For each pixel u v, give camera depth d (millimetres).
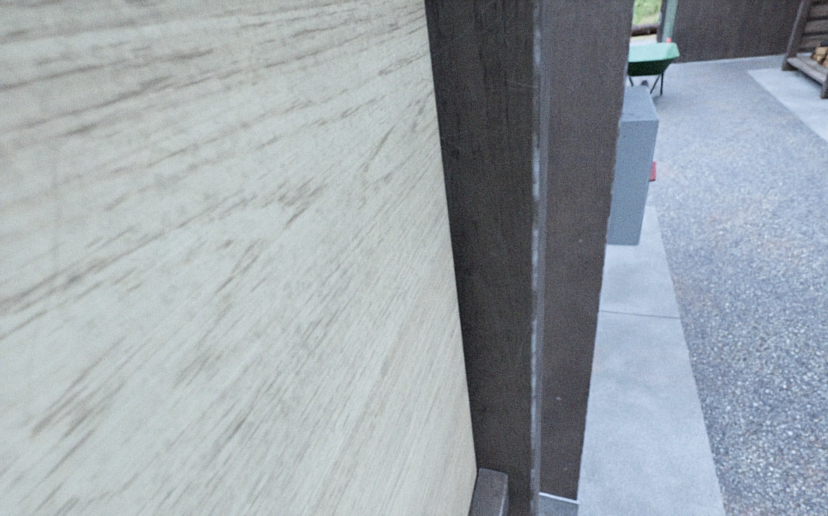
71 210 97
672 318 2385
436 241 358
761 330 2230
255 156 151
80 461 102
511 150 353
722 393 1971
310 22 177
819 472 1640
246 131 146
